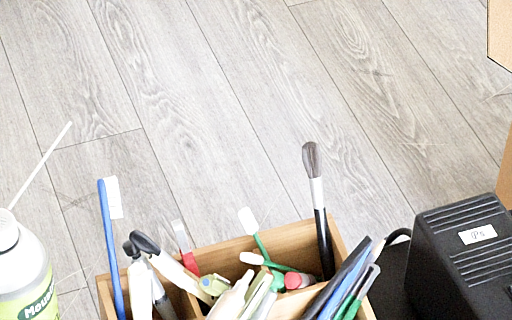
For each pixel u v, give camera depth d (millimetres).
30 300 827
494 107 2264
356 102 2267
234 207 2078
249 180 2123
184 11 2443
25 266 815
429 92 2289
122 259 1994
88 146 2173
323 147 2183
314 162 942
